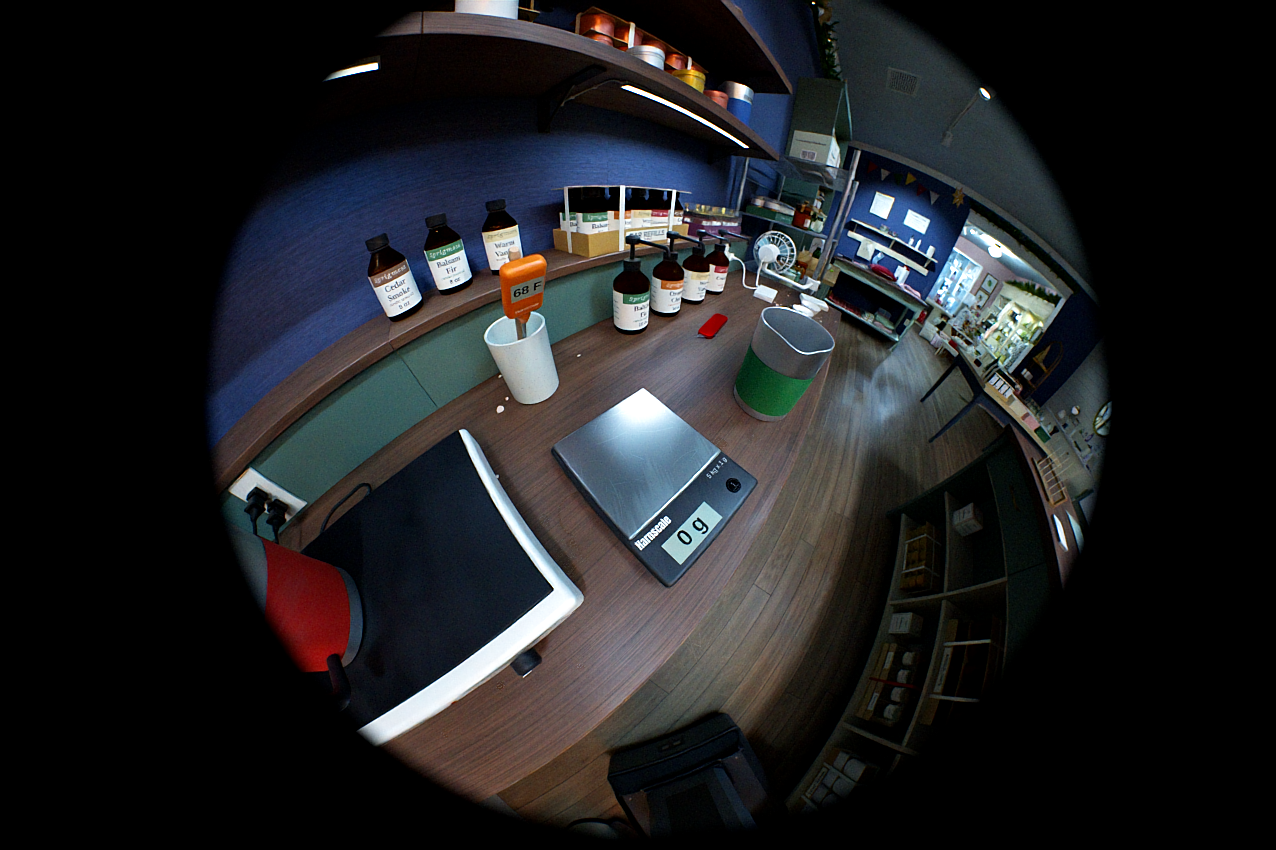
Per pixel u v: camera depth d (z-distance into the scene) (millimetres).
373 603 78
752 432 330
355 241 158
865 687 329
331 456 160
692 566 204
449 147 187
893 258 2294
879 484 1158
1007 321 1862
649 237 471
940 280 3292
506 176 290
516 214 353
